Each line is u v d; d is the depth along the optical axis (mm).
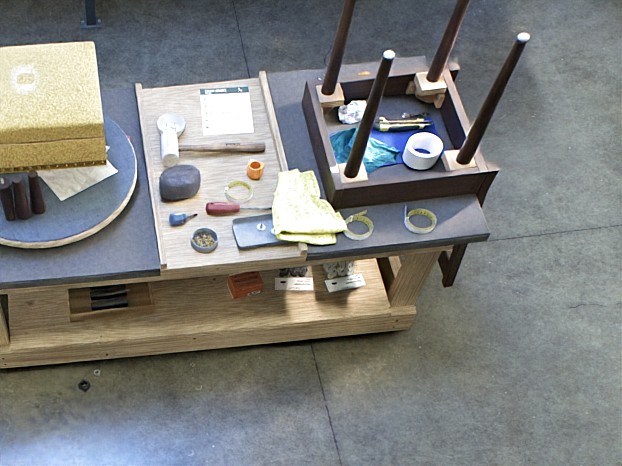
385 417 2598
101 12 3596
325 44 3458
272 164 2381
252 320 2600
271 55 3439
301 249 2198
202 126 2463
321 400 2635
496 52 3393
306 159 2375
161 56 3456
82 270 2200
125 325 2603
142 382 2685
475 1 3544
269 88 2520
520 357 2694
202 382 2680
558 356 2691
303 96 2455
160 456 2549
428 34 3461
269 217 2273
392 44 3442
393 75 2411
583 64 3337
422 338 2741
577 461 2508
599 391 2624
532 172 3079
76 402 2653
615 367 2665
